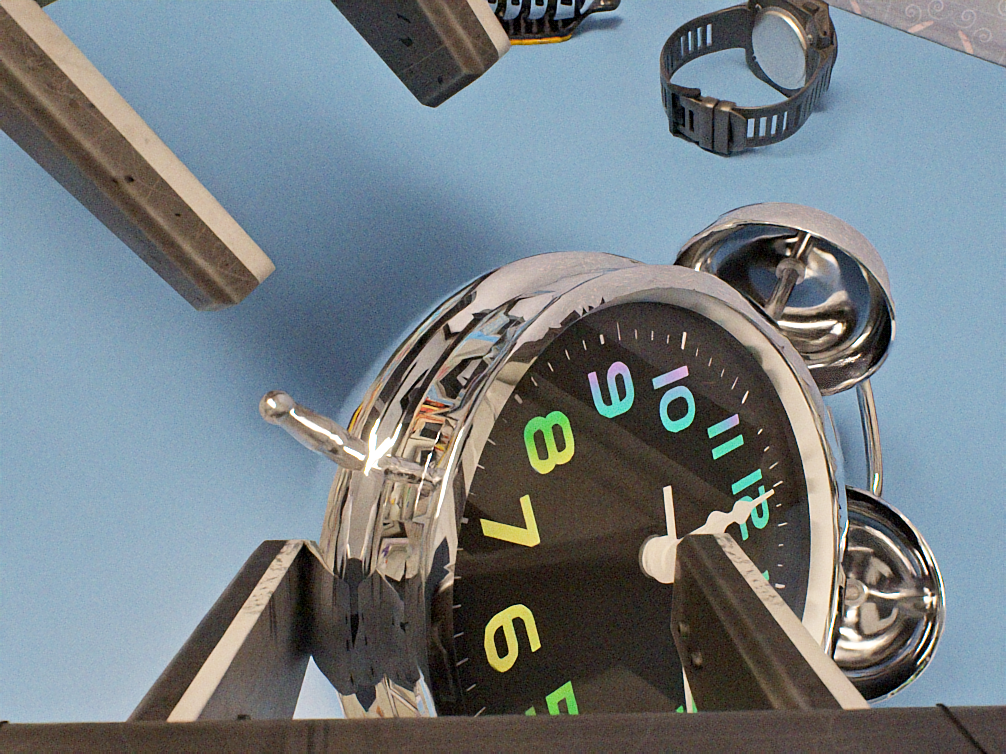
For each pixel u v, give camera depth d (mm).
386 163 349
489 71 386
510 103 368
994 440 237
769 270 178
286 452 259
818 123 338
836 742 59
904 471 234
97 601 233
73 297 315
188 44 431
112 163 85
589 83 372
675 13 403
